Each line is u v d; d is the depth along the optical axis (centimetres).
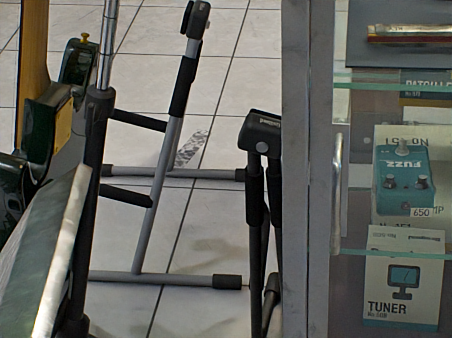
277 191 139.8
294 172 104.4
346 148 104.7
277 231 146.6
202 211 203.7
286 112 100.8
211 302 179.9
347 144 104.4
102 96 127.5
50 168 132.6
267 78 251.1
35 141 131.0
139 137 229.1
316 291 115.2
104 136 132.0
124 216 203.2
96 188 136.4
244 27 276.7
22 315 87.3
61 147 134.1
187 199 207.5
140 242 181.8
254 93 244.8
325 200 108.4
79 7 292.0
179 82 175.2
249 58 260.7
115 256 192.2
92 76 139.0
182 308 178.8
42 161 131.4
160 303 180.1
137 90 248.1
